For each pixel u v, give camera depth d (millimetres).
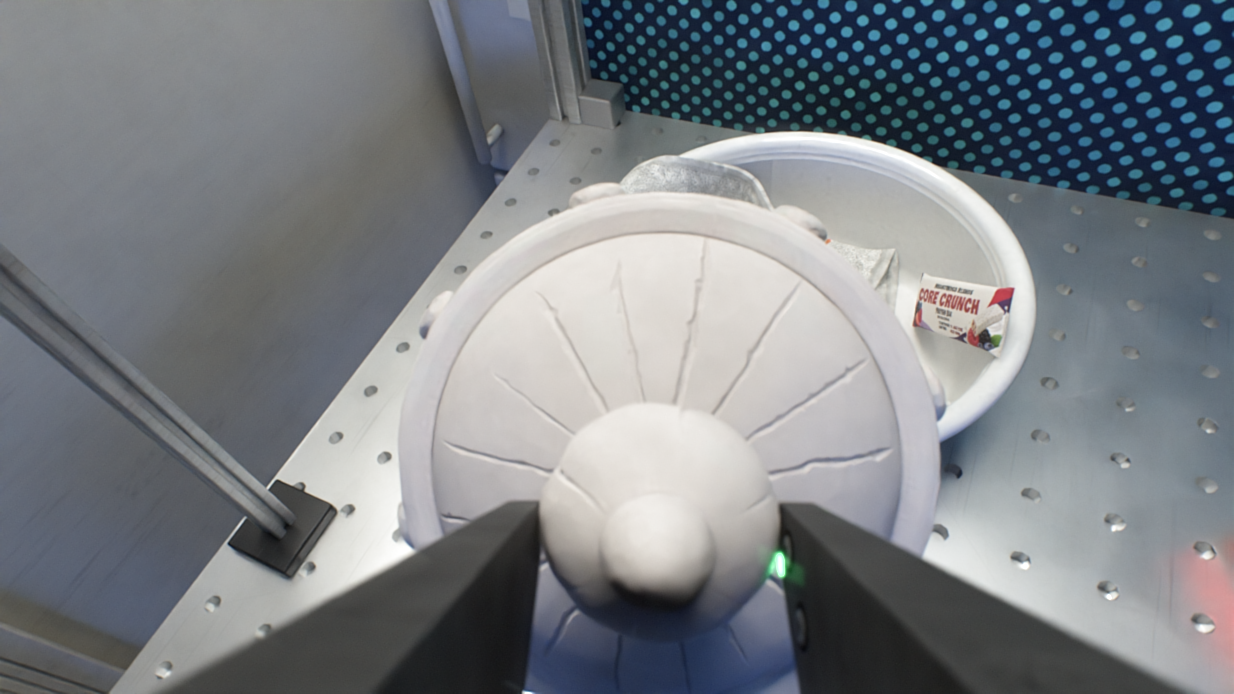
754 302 176
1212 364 550
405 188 1080
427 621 75
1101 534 488
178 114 737
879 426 180
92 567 808
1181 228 630
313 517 558
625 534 120
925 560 99
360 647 69
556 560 140
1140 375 553
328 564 546
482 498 184
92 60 651
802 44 677
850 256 637
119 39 666
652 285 178
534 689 206
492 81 1055
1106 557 479
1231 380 541
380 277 1092
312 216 936
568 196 755
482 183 1255
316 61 868
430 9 1012
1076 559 480
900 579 90
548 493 142
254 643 70
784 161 624
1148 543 481
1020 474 519
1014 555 494
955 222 559
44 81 623
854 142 597
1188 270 603
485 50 1015
